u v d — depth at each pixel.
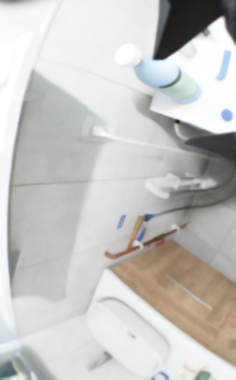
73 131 0.521
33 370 0.654
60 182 0.574
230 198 1.219
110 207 0.785
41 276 0.697
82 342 0.915
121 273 0.986
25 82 0.208
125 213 0.877
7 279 0.329
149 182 0.788
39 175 0.513
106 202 0.755
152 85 0.418
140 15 0.443
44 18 0.309
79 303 1.010
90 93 0.496
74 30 0.367
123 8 0.399
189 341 0.659
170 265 1.146
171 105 0.552
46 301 0.794
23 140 0.437
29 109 0.410
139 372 0.708
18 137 0.426
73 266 0.805
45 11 0.298
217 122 0.467
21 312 0.710
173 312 0.815
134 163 0.759
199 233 1.387
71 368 0.738
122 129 0.637
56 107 0.454
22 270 0.617
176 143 0.900
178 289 0.970
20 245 0.567
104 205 0.755
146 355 0.786
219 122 0.463
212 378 0.557
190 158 1.071
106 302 0.844
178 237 1.506
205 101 0.480
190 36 0.105
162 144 0.825
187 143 0.129
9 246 0.541
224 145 0.089
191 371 0.607
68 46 0.384
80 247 0.775
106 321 0.954
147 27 0.483
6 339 0.728
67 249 0.728
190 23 0.091
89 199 0.686
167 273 1.073
